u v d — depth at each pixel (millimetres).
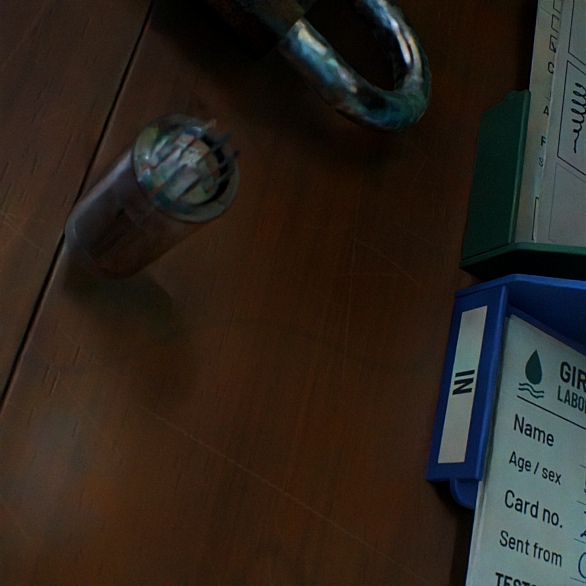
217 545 192
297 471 209
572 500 239
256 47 206
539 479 234
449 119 274
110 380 187
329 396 220
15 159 186
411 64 242
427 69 243
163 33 217
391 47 247
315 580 205
